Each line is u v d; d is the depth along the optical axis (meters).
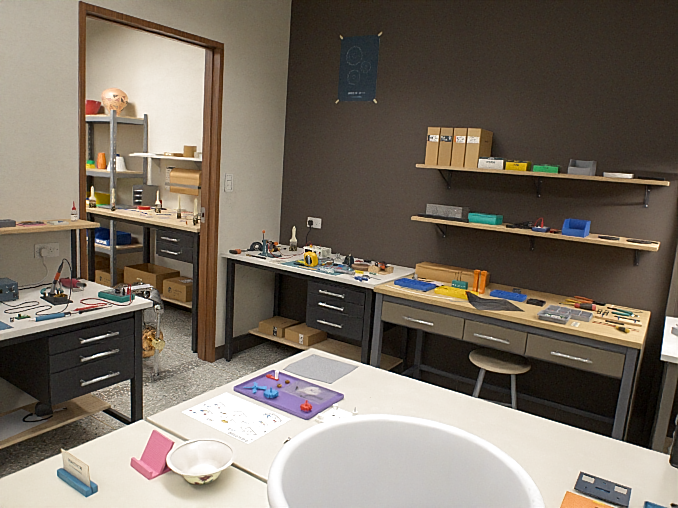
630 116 2.596
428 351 3.361
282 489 0.540
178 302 4.137
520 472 0.592
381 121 3.379
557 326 2.269
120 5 2.615
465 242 3.150
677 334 2.222
